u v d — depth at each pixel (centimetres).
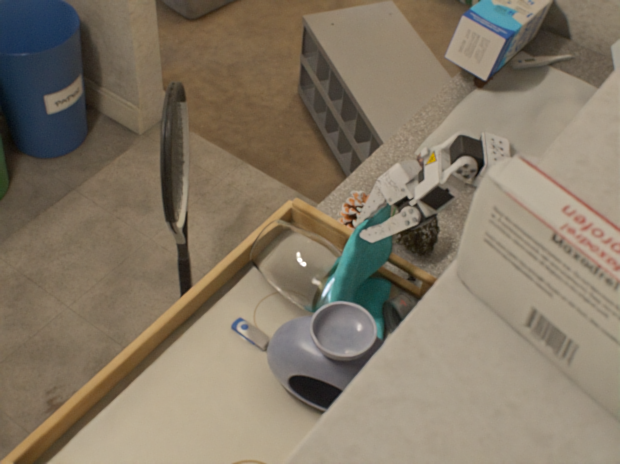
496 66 139.2
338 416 32.1
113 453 92.6
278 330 95.4
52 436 91.8
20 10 244.6
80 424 94.7
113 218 241.3
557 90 144.1
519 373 33.8
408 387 33.1
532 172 32.5
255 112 275.3
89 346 212.3
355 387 32.9
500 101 141.2
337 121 254.1
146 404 96.8
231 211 245.5
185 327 104.1
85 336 214.2
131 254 232.8
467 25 135.8
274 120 273.2
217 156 260.6
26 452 89.0
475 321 35.4
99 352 211.2
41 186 248.2
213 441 94.1
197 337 103.3
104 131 265.4
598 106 45.3
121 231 238.2
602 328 30.8
